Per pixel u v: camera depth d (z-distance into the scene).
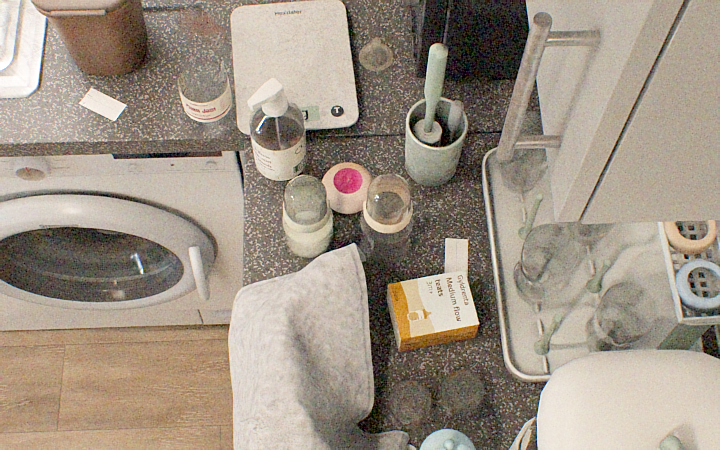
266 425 1.061
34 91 1.436
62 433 2.139
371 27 1.499
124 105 1.431
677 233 1.169
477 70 1.429
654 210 0.747
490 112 1.439
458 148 1.306
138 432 2.143
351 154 1.405
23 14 1.494
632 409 0.937
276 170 1.325
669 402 0.941
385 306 1.308
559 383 0.962
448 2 1.291
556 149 0.752
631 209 0.744
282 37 1.466
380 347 1.284
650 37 0.552
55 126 1.415
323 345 1.170
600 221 0.761
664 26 0.543
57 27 1.339
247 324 1.220
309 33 1.470
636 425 0.930
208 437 2.141
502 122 1.432
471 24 1.331
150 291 1.951
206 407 2.169
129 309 2.126
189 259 1.786
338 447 1.150
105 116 1.422
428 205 1.373
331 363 1.167
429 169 1.336
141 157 1.538
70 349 2.219
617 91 0.600
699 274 1.336
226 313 2.157
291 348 1.120
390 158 1.403
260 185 1.381
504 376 1.270
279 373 1.098
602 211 0.745
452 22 1.325
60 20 1.316
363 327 1.198
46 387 2.181
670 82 0.591
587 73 0.656
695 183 0.710
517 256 1.338
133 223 1.662
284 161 1.305
